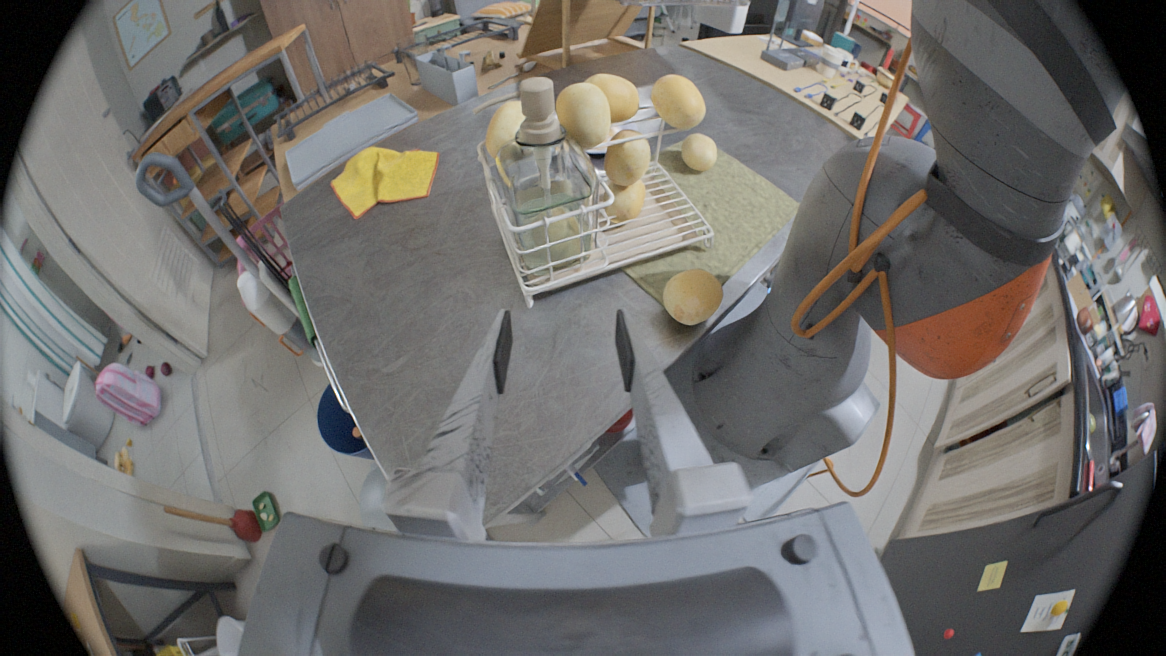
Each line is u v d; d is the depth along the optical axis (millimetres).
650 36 912
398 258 462
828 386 346
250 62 800
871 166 199
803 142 658
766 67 907
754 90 781
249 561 793
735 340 468
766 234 495
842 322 326
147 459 865
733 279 455
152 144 733
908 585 586
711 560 53
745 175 565
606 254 461
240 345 1241
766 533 56
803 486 1040
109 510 253
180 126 754
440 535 66
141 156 673
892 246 197
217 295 1381
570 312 424
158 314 860
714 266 460
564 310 426
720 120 668
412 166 542
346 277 447
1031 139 54
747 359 428
